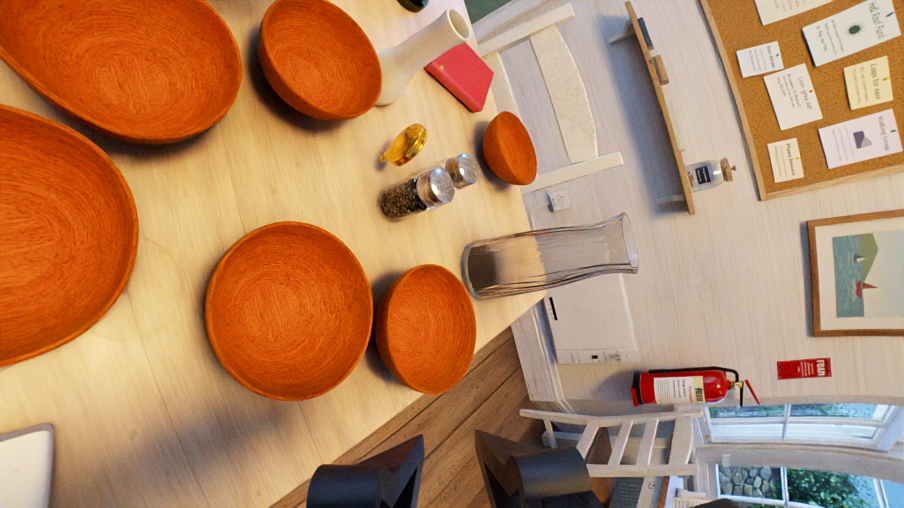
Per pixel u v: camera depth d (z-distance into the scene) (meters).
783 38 1.036
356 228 0.340
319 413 0.272
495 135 0.500
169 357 0.197
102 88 0.181
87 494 0.150
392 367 0.284
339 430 0.282
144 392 0.181
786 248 1.171
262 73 0.285
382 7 0.431
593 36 1.435
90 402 0.159
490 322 0.487
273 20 0.263
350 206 0.339
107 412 0.164
